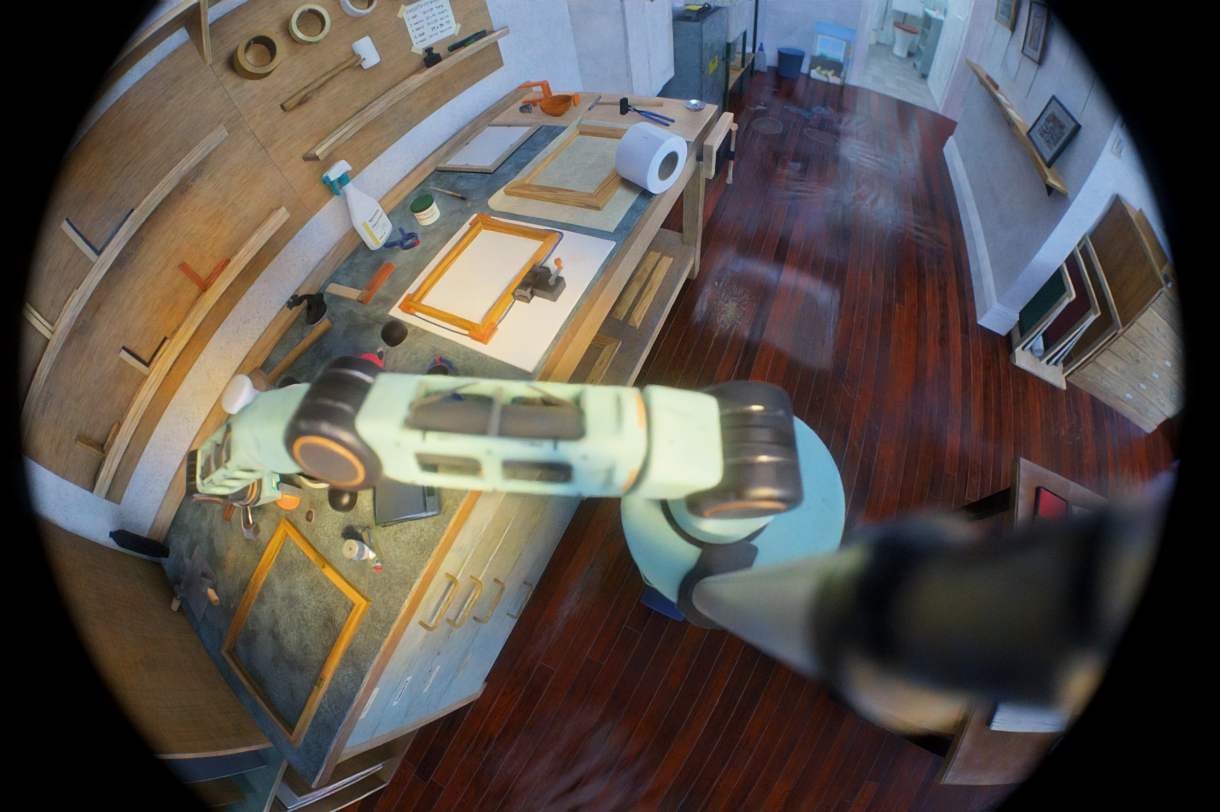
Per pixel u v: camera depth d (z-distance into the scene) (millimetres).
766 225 2036
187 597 565
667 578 512
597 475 349
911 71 3268
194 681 423
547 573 1347
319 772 402
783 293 1798
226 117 556
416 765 1005
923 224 1936
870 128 2521
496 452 323
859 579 78
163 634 455
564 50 1515
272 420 319
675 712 1057
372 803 904
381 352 805
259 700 450
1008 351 1464
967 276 1714
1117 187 839
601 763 991
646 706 1080
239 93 554
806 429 585
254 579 573
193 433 743
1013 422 1300
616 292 943
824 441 1436
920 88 2993
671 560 523
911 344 1574
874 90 2916
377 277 920
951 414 1385
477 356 770
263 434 314
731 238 2012
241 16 444
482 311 818
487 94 1275
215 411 767
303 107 720
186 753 249
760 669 1087
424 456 343
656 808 883
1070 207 851
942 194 2065
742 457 348
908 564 74
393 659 576
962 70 2178
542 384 377
